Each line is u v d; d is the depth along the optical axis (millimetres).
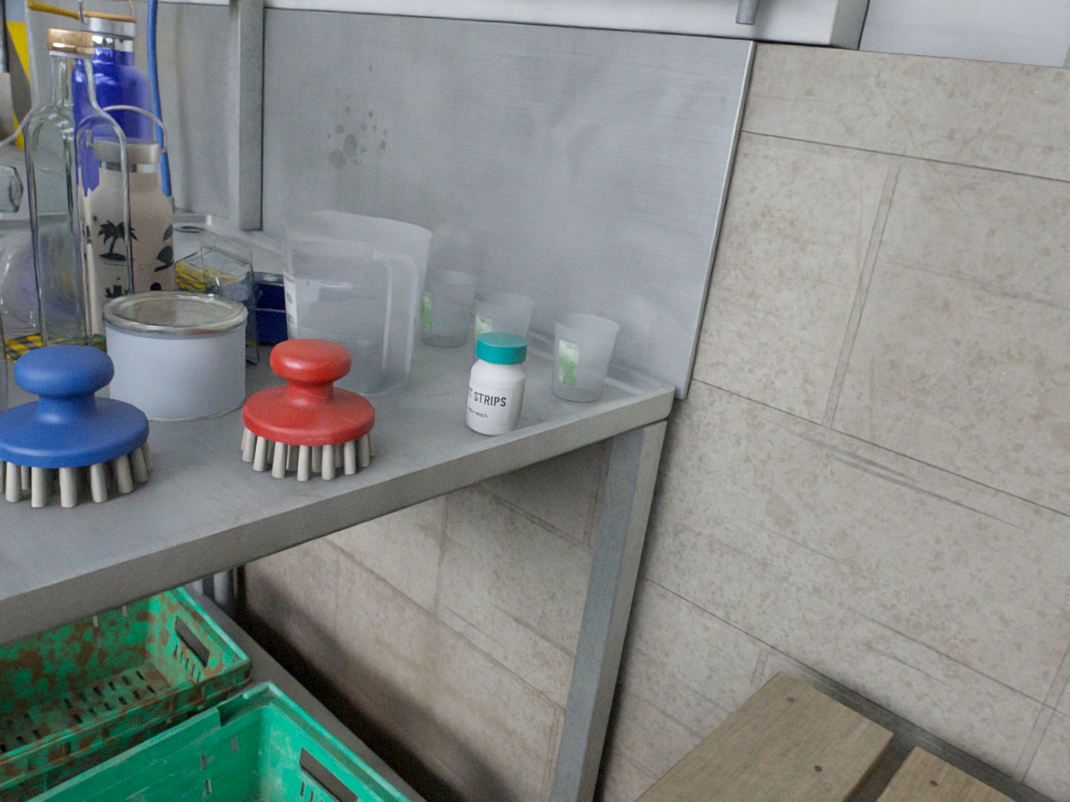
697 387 785
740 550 787
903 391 656
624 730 935
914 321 640
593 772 922
